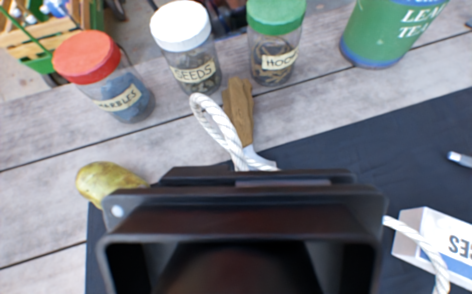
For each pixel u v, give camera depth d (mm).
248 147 276
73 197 294
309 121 310
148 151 312
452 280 216
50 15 1175
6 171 318
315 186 77
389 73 331
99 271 255
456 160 264
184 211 71
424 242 194
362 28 294
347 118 307
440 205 253
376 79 329
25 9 1226
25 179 310
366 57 319
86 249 265
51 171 312
